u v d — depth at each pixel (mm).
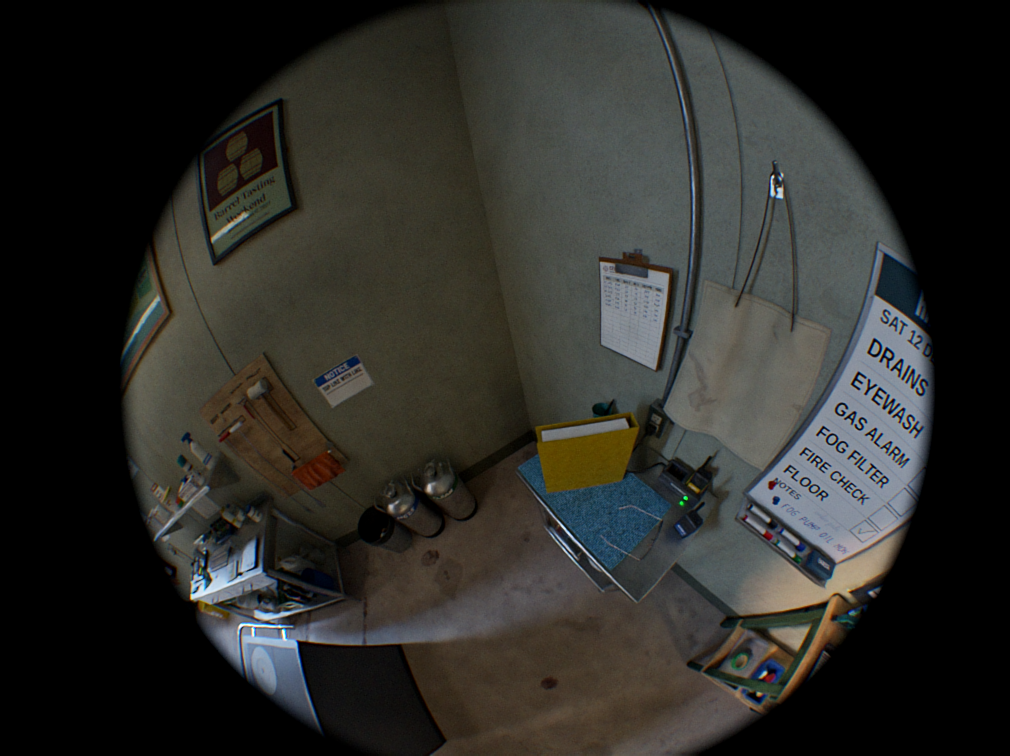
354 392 998
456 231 934
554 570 1191
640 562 502
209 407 437
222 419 508
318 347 797
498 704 480
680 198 328
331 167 448
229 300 409
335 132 351
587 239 610
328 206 543
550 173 549
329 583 874
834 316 164
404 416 1240
